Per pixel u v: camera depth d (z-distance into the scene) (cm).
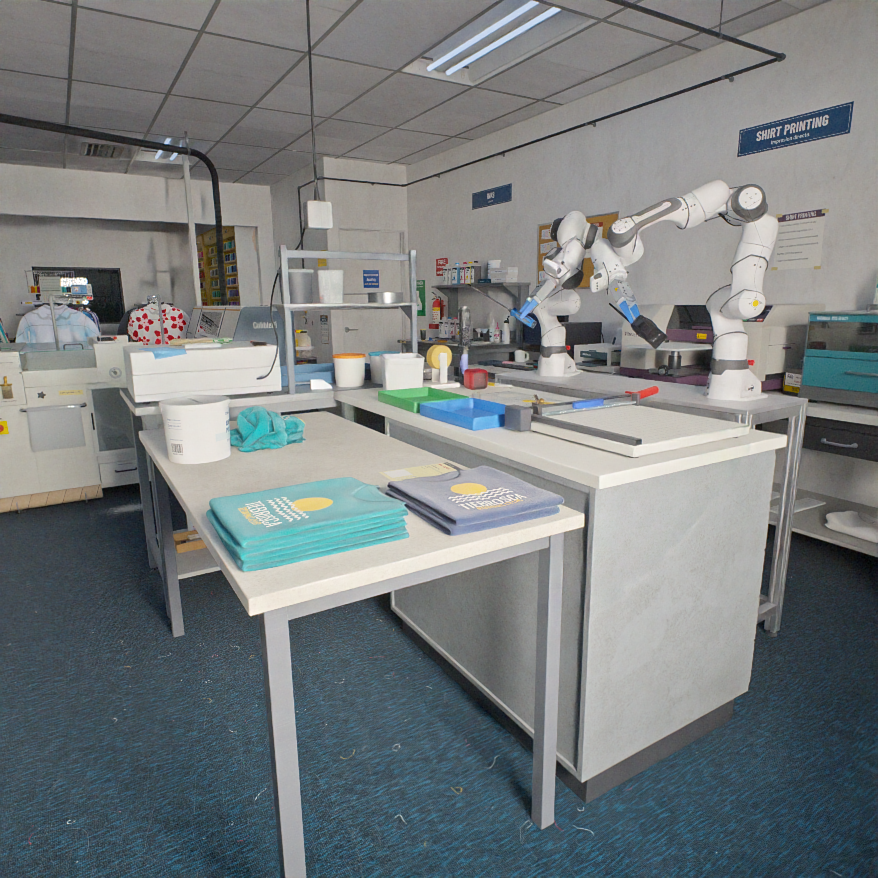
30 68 392.0
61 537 344.6
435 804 159.6
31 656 228.6
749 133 355.2
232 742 182.9
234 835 151.0
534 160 511.2
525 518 128.3
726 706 187.4
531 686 167.8
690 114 385.7
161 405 176.9
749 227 207.7
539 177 508.7
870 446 256.5
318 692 205.8
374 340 717.5
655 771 170.0
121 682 212.4
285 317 251.4
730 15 327.4
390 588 115.5
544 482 152.3
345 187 657.8
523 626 167.5
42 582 289.2
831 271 327.3
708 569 165.2
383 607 262.3
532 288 533.3
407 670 217.5
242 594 100.7
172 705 200.0
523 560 163.8
